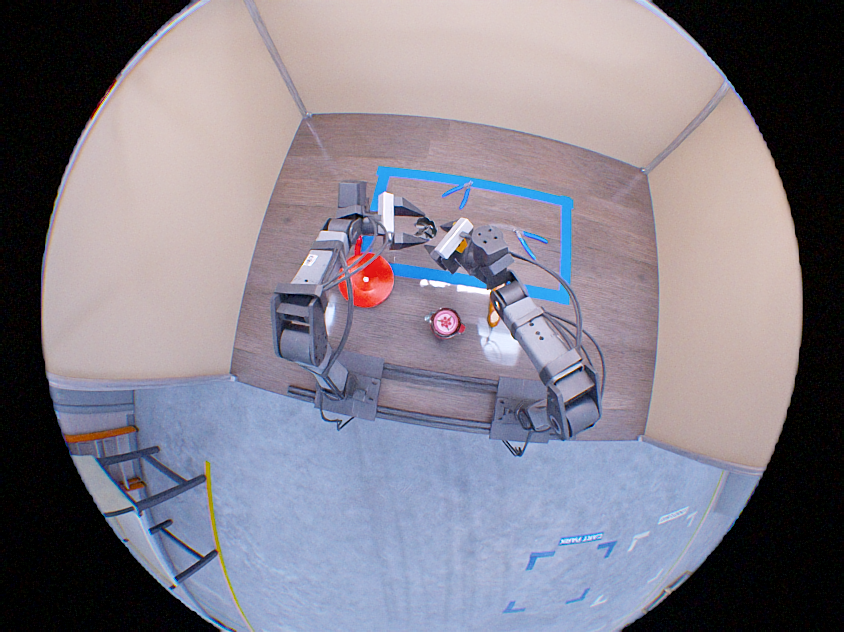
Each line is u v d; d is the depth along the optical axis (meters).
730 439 0.390
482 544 1.404
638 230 0.914
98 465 0.705
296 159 0.993
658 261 0.890
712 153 0.519
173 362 0.608
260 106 0.744
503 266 0.535
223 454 1.523
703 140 0.548
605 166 0.956
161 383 0.546
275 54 0.668
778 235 0.260
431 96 0.889
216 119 0.579
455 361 0.869
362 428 1.538
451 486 1.474
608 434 0.814
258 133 0.789
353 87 0.874
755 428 0.293
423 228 0.732
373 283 0.881
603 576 1.277
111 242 0.360
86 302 0.303
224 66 0.504
